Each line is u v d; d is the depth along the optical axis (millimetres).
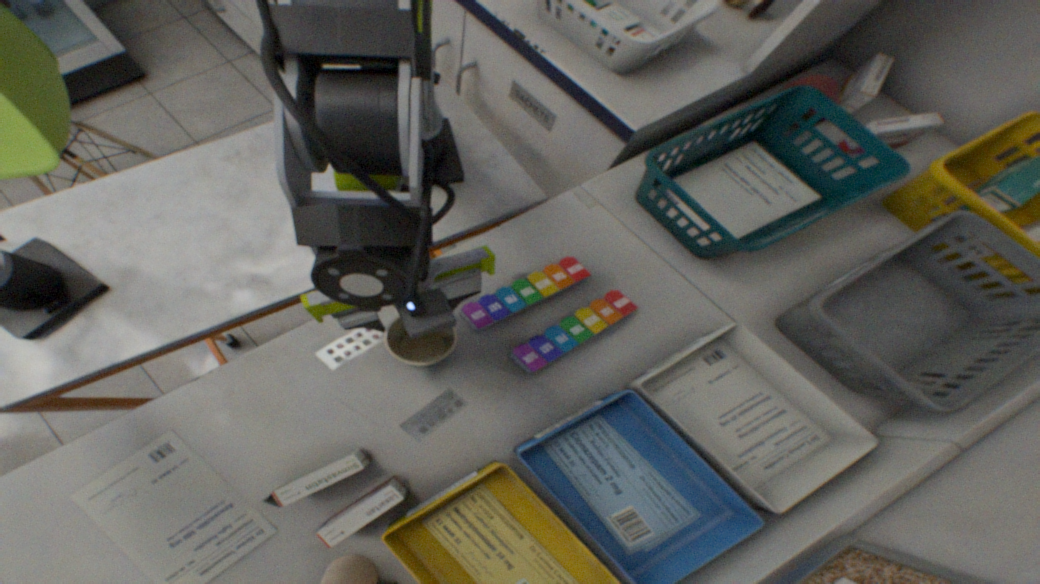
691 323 490
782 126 521
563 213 520
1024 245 442
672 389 464
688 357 472
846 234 522
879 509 368
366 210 185
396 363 470
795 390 452
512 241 510
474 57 628
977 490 339
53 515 425
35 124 906
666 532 428
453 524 426
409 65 173
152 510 427
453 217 548
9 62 827
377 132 179
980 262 463
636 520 430
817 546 360
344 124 177
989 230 441
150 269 521
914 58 534
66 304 492
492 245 508
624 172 537
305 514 430
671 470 445
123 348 497
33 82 887
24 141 1060
